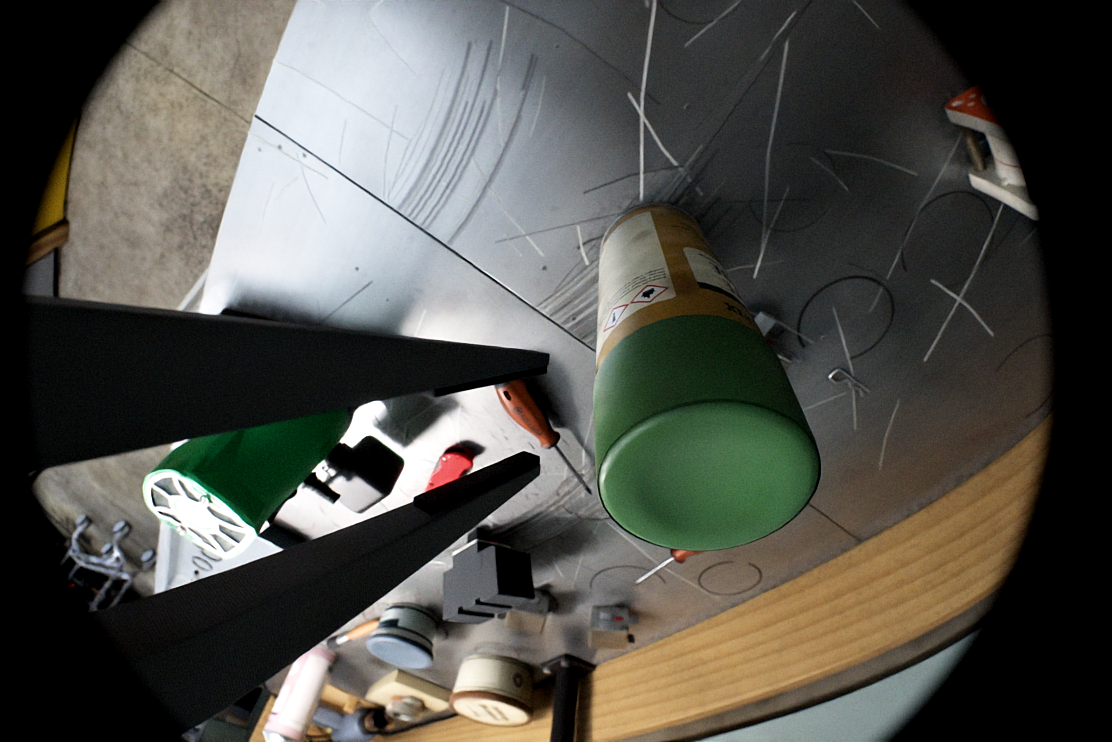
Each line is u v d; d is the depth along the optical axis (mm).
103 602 3039
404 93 253
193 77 1070
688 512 133
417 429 400
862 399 324
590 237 286
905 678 298
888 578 367
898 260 265
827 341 302
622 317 168
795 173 248
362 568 64
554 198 276
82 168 1245
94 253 1426
